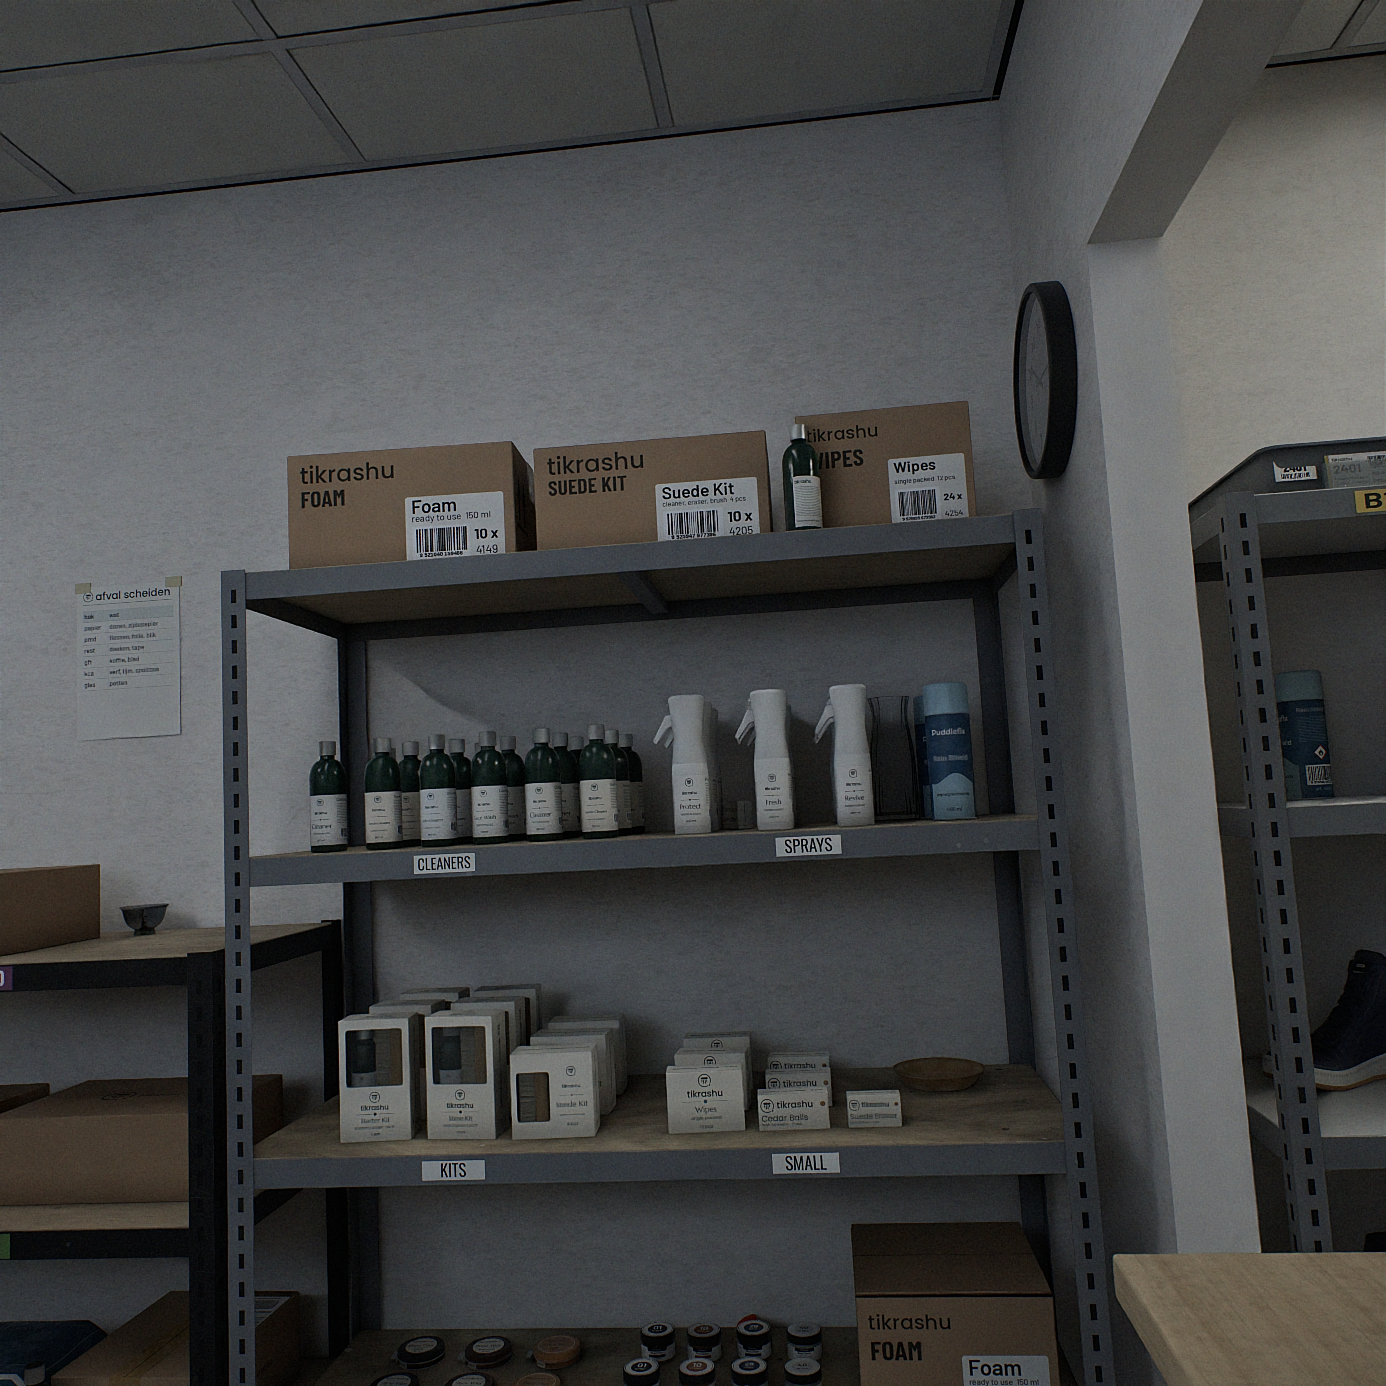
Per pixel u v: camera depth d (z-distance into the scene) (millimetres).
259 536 2206
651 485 1745
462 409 2185
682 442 1747
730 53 1953
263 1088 1924
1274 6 1107
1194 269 2058
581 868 1614
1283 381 2023
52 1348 1856
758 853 1589
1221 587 2002
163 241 2286
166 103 2012
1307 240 2041
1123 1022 1634
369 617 2090
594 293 2178
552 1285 2017
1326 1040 1721
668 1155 1565
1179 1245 1440
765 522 1723
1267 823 1518
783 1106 1628
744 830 1730
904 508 1709
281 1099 1983
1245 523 1556
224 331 2254
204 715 2185
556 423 2162
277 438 2221
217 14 1798
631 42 1912
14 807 2210
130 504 2242
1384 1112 1566
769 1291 1976
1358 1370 372
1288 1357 382
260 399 2232
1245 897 1951
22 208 2321
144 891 2166
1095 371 1563
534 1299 2018
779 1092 1640
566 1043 1776
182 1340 1807
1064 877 1540
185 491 2232
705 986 2036
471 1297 2030
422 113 2073
